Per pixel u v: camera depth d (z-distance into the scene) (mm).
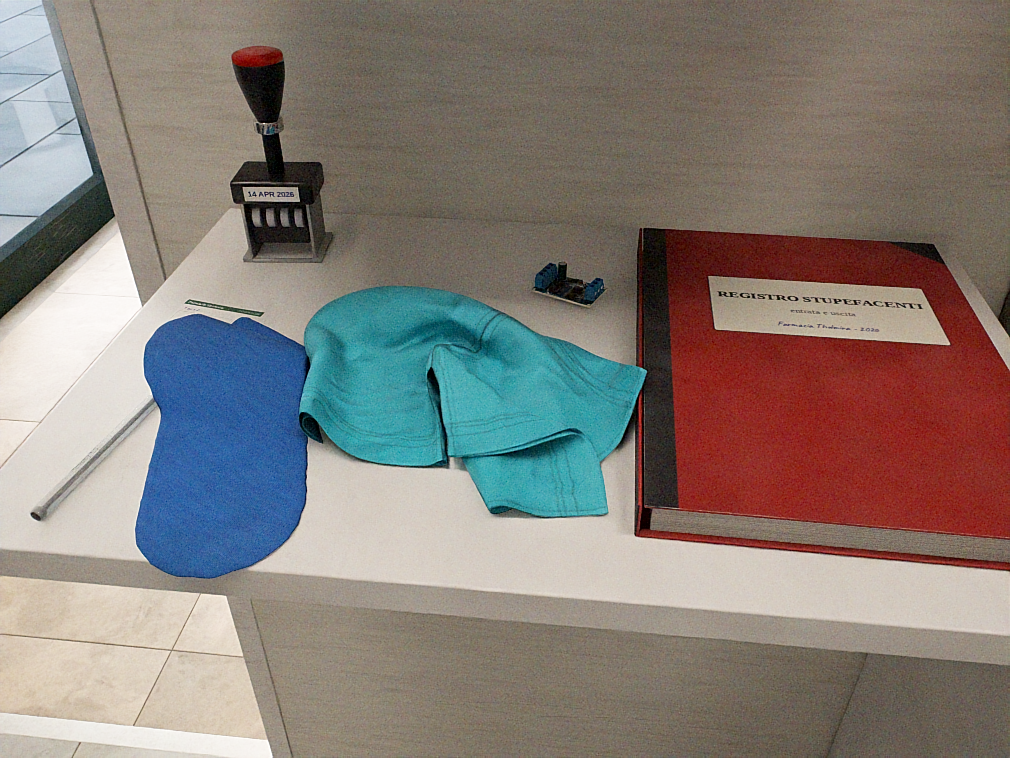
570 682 1073
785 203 679
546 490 442
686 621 393
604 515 434
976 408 470
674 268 599
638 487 420
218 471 457
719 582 399
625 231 696
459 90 655
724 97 636
